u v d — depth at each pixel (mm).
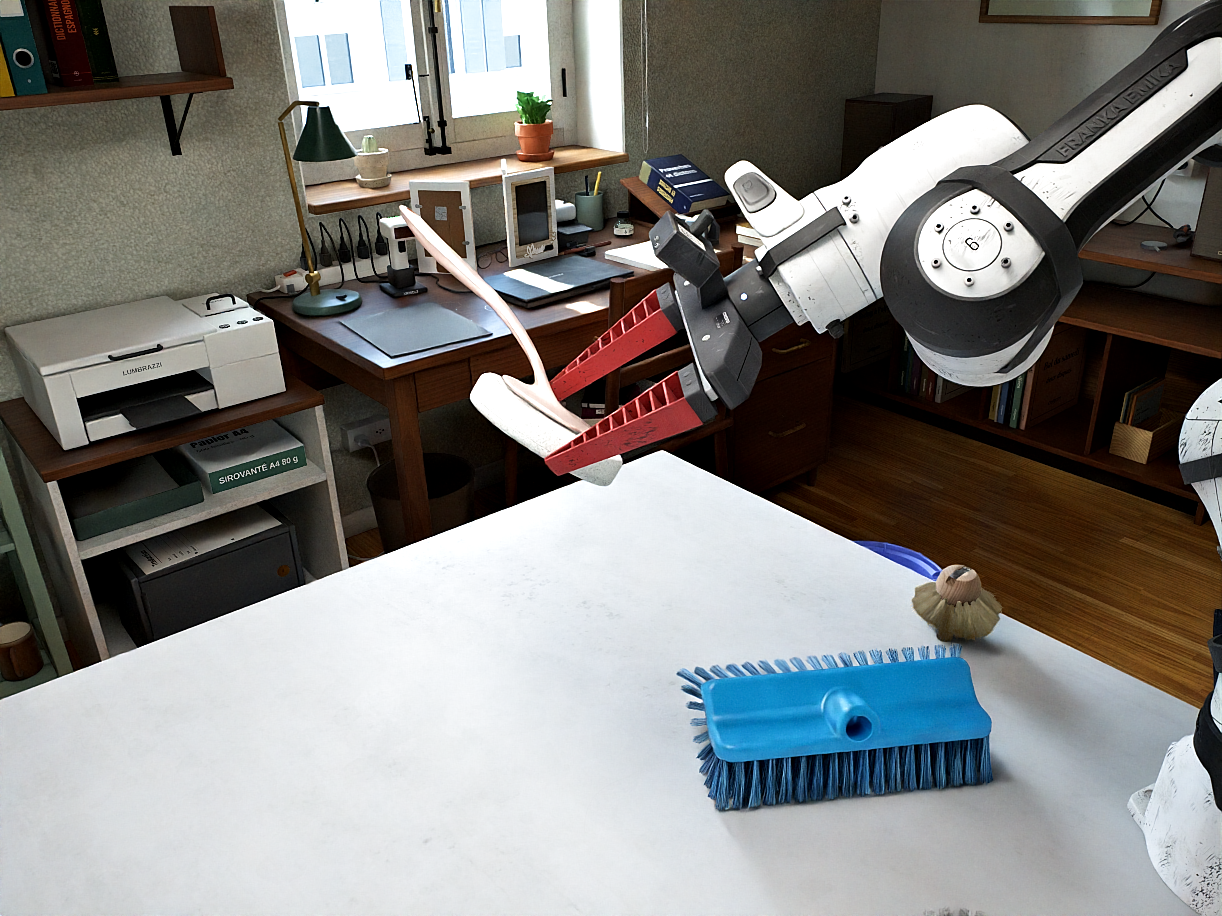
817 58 3397
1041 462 3104
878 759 852
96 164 2141
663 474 1432
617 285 1969
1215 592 2451
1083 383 3335
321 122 2070
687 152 3170
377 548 2771
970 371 643
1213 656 726
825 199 681
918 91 3497
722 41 3113
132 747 952
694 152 3188
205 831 854
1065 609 2408
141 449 1927
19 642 2028
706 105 3156
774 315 708
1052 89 3136
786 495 2972
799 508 2898
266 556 2217
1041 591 2479
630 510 1339
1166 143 547
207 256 2348
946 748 882
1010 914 754
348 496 2798
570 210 2735
